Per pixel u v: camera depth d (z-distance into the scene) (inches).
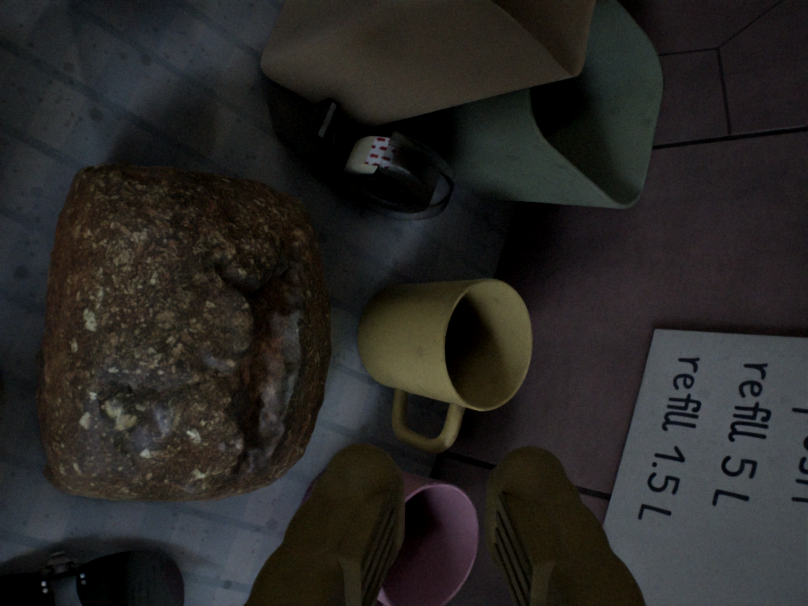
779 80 17.10
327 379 17.26
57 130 12.92
